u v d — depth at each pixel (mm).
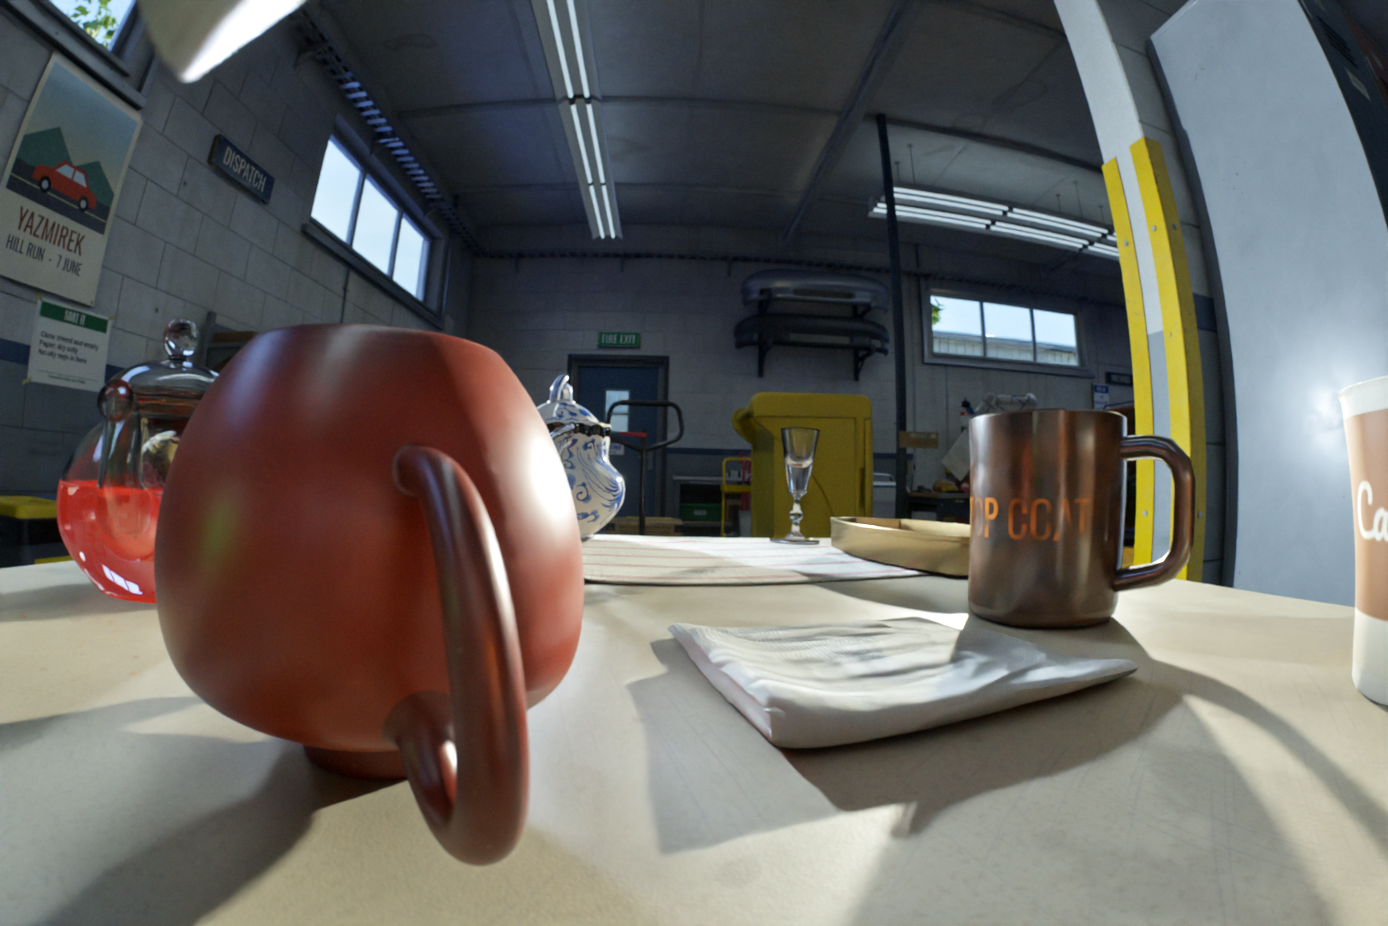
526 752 60
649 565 448
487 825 57
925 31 3121
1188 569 822
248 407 81
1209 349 853
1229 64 661
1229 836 60
